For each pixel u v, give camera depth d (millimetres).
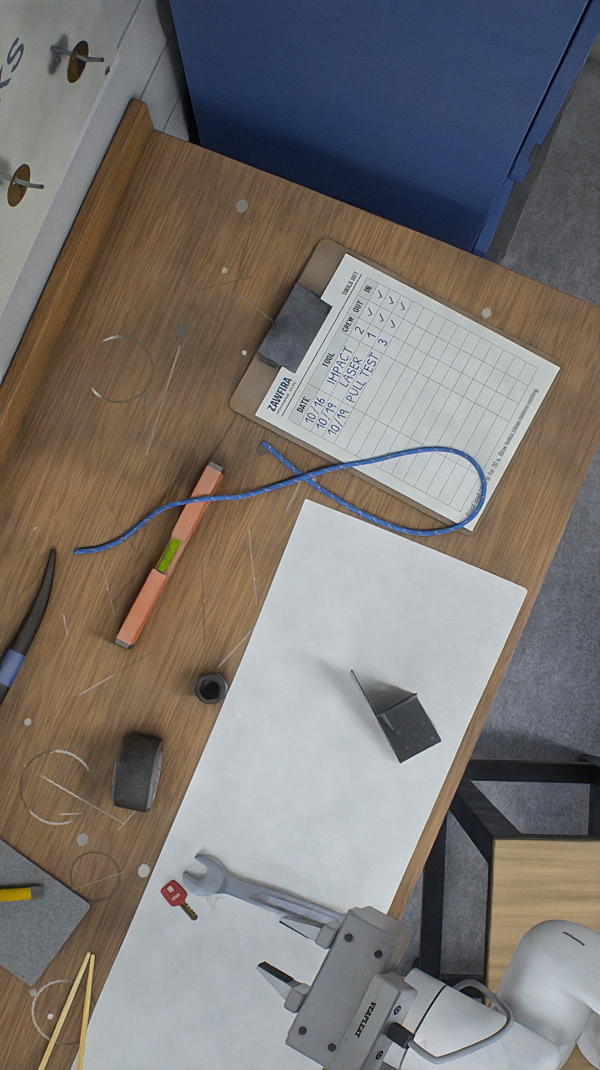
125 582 1443
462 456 1440
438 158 1432
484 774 2213
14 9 922
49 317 1377
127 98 1376
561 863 1436
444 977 2208
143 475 1448
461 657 1440
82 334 1455
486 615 1442
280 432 1447
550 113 1205
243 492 1448
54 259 1373
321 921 1416
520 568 1445
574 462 1450
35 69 1019
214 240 1460
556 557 2367
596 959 935
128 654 1440
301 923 985
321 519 1445
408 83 1264
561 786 2349
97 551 1440
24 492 1447
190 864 1429
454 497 1443
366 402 1447
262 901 1417
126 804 1370
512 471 1450
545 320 1457
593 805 2212
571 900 1434
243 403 1449
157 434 1450
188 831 1430
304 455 1450
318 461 1449
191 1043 1420
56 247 1362
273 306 1457
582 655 2360
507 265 2389
